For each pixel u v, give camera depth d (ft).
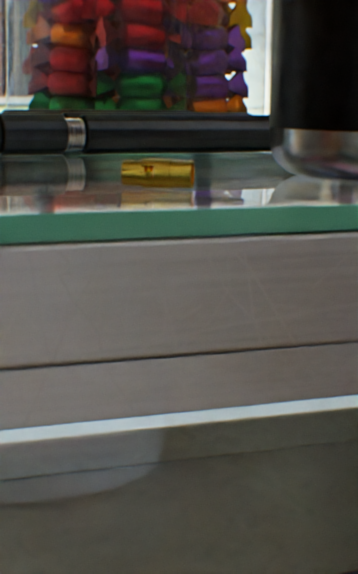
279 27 1.125
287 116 1.118
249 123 1.522
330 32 1.069
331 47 1.070
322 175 1.110
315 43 1.081
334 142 1.080
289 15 1.106
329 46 1.071
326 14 1.070
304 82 1.094
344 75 1.066
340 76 1.068
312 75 1.087
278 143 1.139
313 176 1.124
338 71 1.069
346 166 1.082
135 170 1.004
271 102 1.156
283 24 1.116
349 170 1.084
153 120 1.469
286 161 1.136
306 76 1.092
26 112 1.497
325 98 1.080
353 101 1.066
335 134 1.079
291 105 1.112
